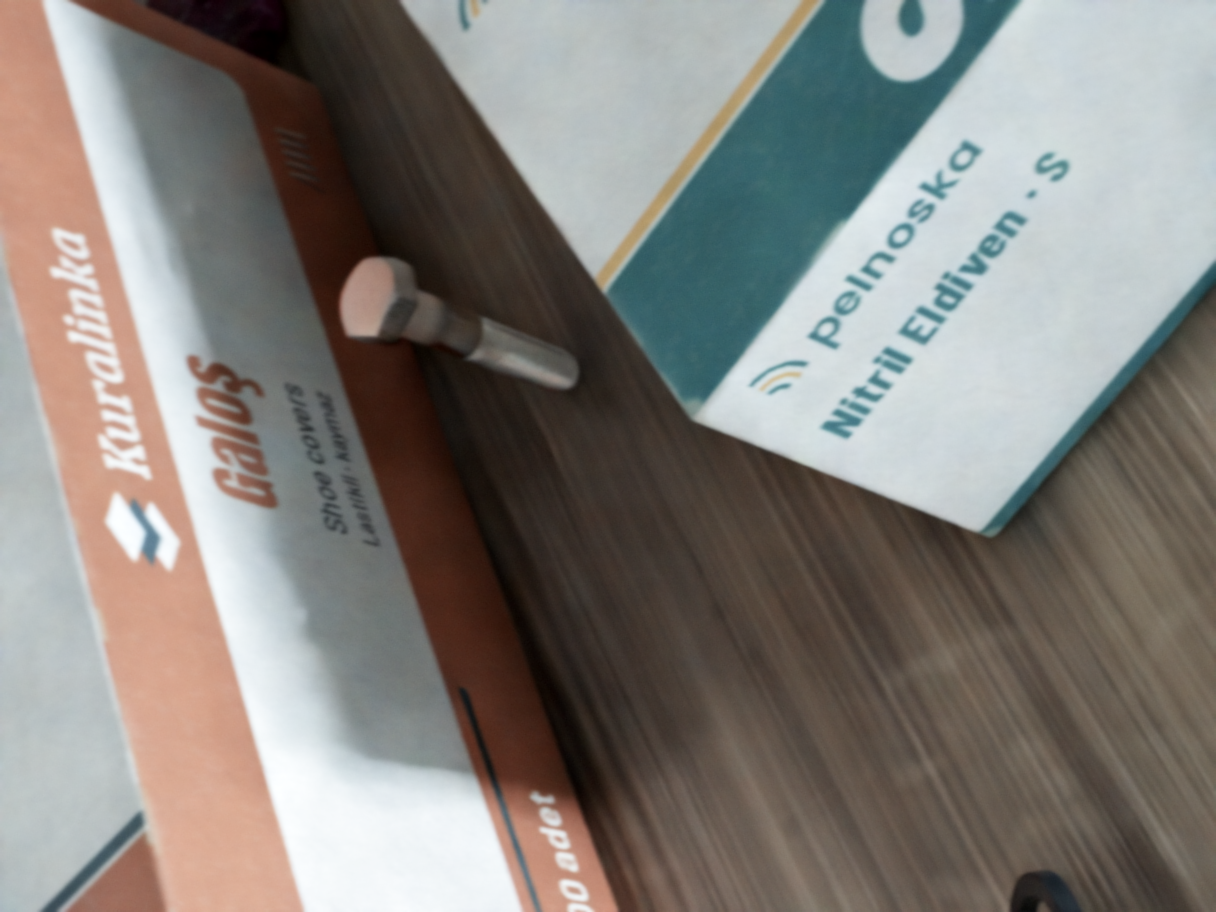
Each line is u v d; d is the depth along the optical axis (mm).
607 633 414
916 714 367
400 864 367
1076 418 352
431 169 470
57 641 358
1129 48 306
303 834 356
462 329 409
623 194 333
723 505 402
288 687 374
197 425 399
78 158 421
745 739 389
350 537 410
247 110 473
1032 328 334
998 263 322
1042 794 349
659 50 333
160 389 397
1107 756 343
